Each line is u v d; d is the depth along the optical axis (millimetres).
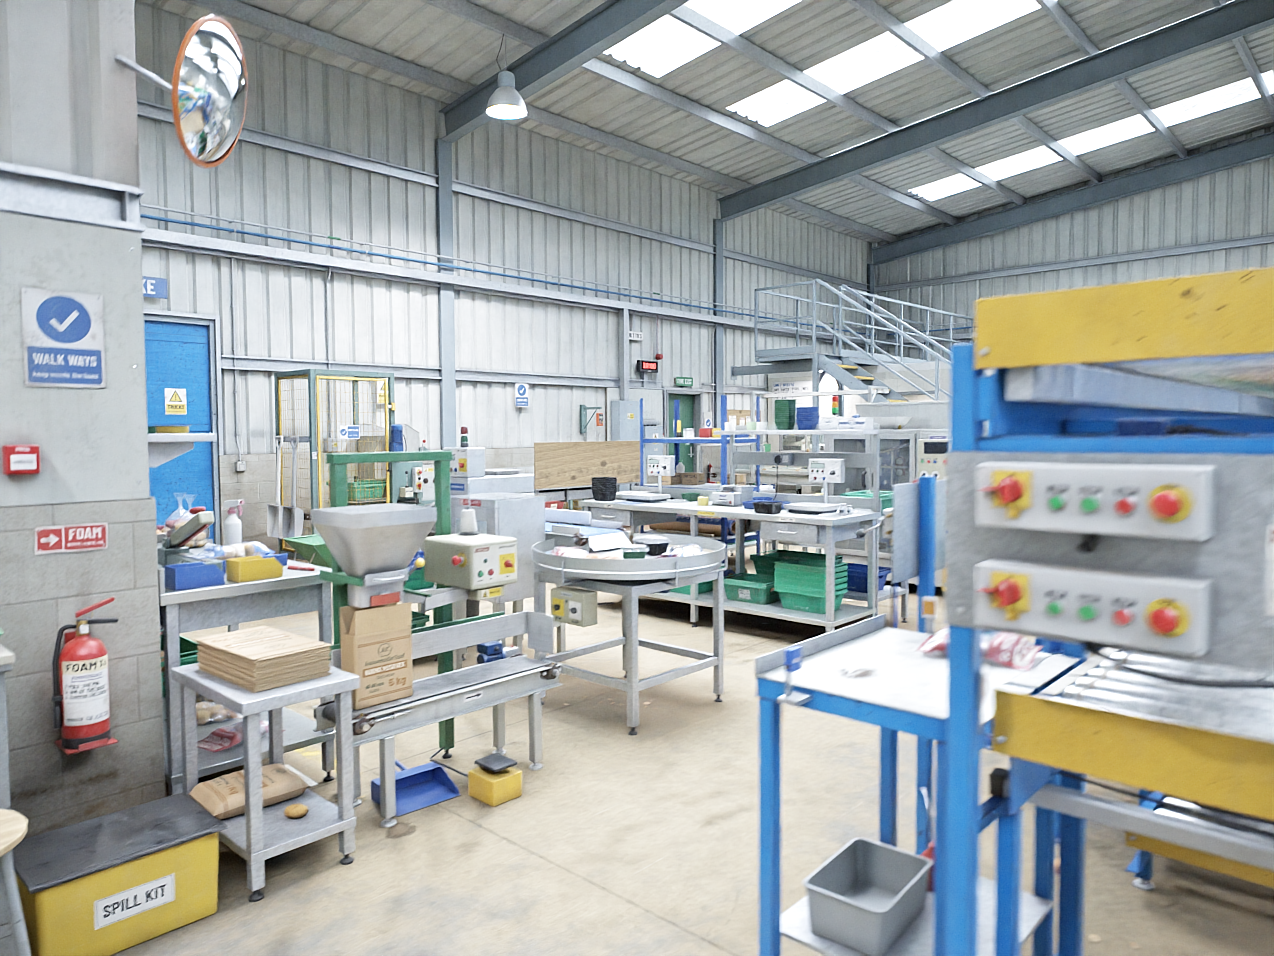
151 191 8375
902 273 18712
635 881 2696
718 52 10251
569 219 12416
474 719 4228
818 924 2037
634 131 12227
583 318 12715
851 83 11380
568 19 9221
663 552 4548
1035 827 2205
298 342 9501
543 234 12104
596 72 10070
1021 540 1558
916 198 16298
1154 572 1415
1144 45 10457
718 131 12461
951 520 1645
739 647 5600
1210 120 13785
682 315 14090
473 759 3711
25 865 2291
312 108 9547
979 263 17603
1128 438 1441
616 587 4027
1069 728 1616
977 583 1545
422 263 10670
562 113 11434
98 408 2773
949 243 17746
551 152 12136
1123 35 10691
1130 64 10566
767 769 2022
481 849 2910
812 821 3102
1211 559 1360
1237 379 2363
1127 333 1423
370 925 2465
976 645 1644
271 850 2620
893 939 1996
